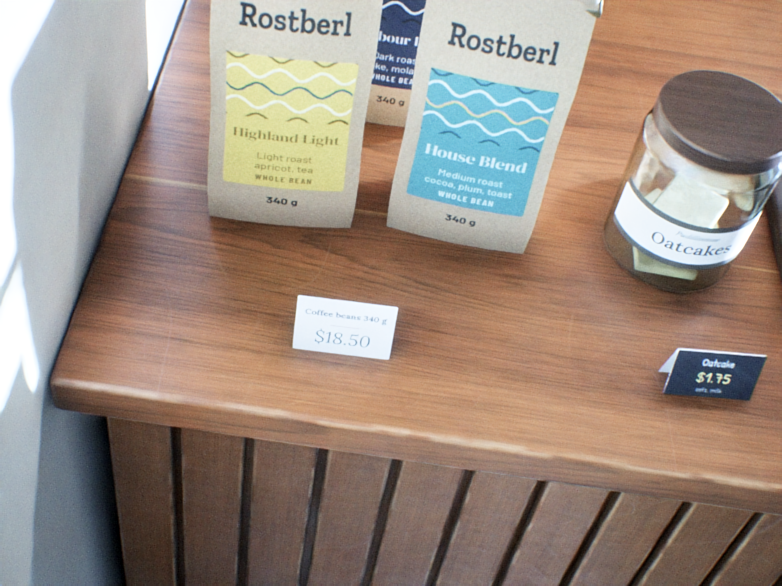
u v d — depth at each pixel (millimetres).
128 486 1007
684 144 842
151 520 1051
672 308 936
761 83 1158
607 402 863
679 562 1017
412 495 972
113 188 947
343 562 1078
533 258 954
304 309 838
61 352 832
